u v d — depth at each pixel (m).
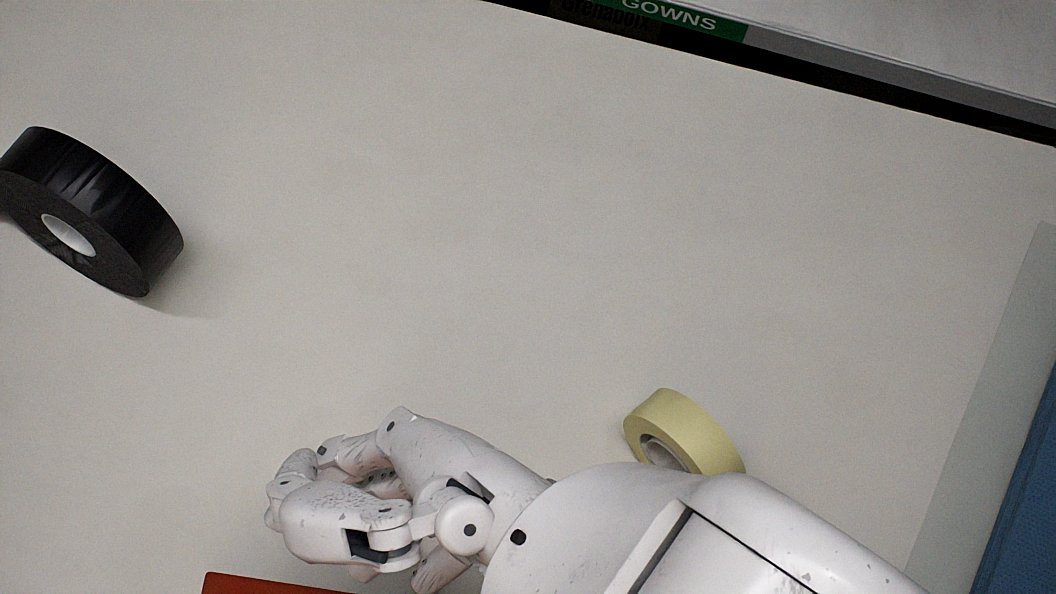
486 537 0.495
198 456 0.733
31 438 0.730
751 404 0.766
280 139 0.800
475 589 0.720
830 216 0.809
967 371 0.782
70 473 0.725
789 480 0.753
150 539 0.717
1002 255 0.808
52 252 0.760
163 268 0.726
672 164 0.813
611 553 0.436
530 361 0.765
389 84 0.817
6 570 0.706
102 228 0.691
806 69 1.179
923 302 0.795
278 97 0.809
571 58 0.832
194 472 0.730
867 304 0.792
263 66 0.815
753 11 0.898
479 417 0.752
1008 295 0.800
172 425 0.738
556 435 0.752
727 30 0.906
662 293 0.785
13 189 0.714
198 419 0.740
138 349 0.751
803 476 0.754
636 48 0.838
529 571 0.458
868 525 0.747
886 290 0.795
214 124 0.800
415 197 0.794
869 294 0.794
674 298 0.784
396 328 0.766
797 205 0.810
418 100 0.815
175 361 0.750
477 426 0.750
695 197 0.807
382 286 0.774
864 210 0.812
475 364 0.762
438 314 0.770
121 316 0.757
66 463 0.727
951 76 0.894
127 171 0.786
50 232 0.736
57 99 0.798
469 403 0.754
